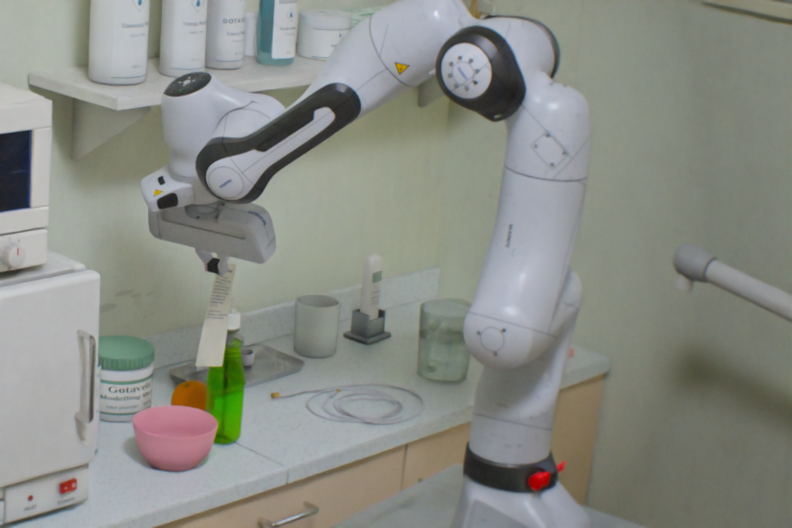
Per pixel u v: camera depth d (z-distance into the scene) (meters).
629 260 3.121
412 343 3.221
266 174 2.367
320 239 3.262
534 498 2.276
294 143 2.337
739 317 2.946
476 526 2.306
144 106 2.625
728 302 2.961
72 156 2.837
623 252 3.129
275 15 2.850
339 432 2.802
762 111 2.856
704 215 2.979
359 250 3.338
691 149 2.983
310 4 3.108
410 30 2.249
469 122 3.376
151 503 2.522
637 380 3.139
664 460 3.110
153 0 2.878
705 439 3.032
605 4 3.084
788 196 2.837
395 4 2.286
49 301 2.350
